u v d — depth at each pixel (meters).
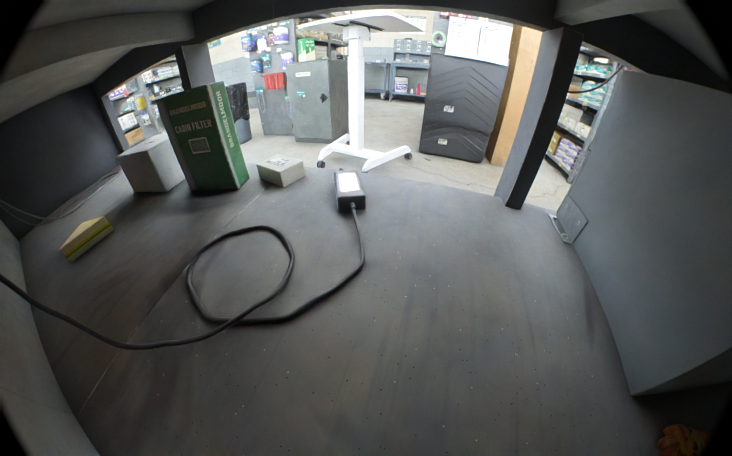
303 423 0.161
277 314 0.246
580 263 0.301
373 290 0.274
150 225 0.372
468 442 0.145
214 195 0.451
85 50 0.151
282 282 0.271
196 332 0.218
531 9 0.207
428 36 3.595
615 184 0.233
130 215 0.404
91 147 0.585
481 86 1.359
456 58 1.278
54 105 0.356
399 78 4.068
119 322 0.208
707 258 0.082
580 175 0.325
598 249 0.264
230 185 0.455
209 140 0.379
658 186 0.151
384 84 4.223
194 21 0.324
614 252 0.227
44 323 0.166
